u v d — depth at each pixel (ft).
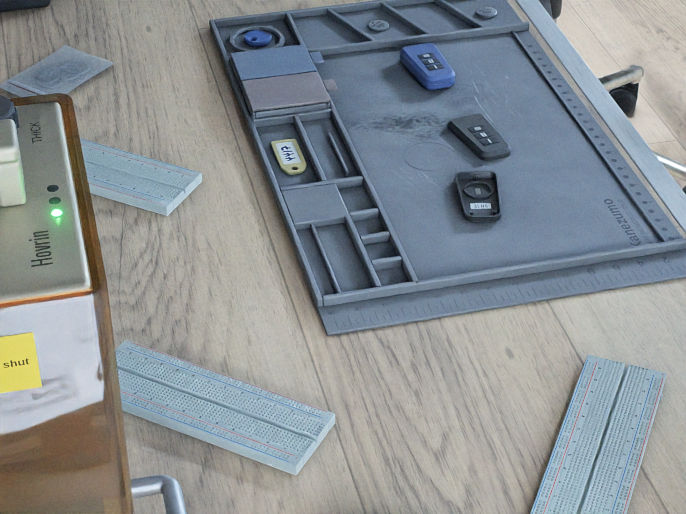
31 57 4.436
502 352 3.350
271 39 4.510
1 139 2.059
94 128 4.114
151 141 4.061
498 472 3.046
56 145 2.234
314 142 4.041
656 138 9.071
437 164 3.955
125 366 3.268
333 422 3.151
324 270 3.578
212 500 2.980
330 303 3.465
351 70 4.359
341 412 3.189
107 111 4.187
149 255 3.641
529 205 3.802
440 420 3.170
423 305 3.471
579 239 3.683
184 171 3.892
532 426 3.156
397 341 3.380
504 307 3.481
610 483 2.984
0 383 1.995
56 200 2.114
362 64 4.388
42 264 1.993
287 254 3.646
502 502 2.978
